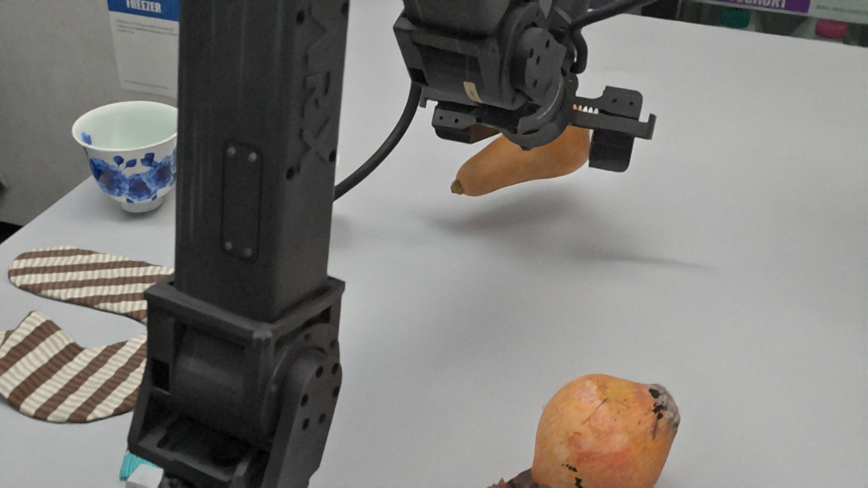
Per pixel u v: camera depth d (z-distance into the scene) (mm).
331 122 398
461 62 544
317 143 391
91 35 1773
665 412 547
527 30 546
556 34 612
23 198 2050
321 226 415
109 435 615
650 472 541
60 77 1848
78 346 674
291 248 398
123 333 698
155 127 842
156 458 443
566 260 788
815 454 616
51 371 651
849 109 1034
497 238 812
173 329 416
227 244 393
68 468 591
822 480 598
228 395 413
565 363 683
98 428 620
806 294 757
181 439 457
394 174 896
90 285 737
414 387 658
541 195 872
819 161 937
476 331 710
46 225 812
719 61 1132
